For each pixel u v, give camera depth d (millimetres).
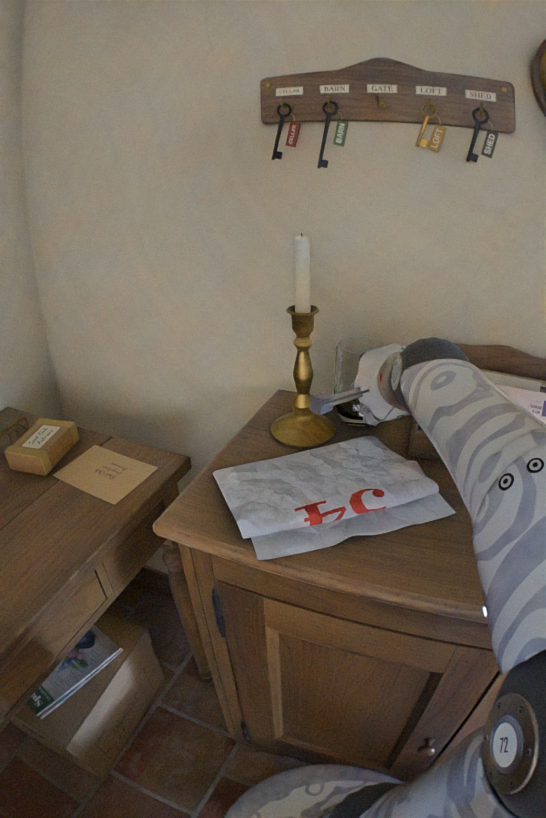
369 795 320
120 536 668
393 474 612
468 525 549
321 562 512
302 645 626
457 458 253
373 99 586
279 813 449
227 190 769
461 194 624
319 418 745
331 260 761
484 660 491
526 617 145
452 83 526
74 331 1078
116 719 927
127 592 1457
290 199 736
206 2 589
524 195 582
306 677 670
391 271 730
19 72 768
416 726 622
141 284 935
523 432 212
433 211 655
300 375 695
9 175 871
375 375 517
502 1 426
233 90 670
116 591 716
